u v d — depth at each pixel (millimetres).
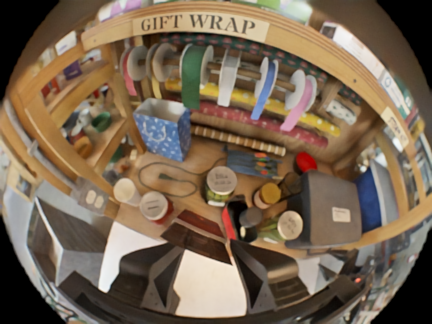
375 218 311
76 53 118
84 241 583
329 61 121
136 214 446
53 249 372
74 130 476
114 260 343
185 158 610
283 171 636
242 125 632
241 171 570
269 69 197
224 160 629
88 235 731
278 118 553
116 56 202
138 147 873
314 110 467
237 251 97
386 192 317
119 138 623
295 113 245
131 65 214
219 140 690
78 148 477
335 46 98
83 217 1007
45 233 355
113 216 405
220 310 300
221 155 642
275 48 302
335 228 331
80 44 113
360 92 130
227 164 574
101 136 556
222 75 224
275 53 308
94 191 257
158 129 452
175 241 93
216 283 370
